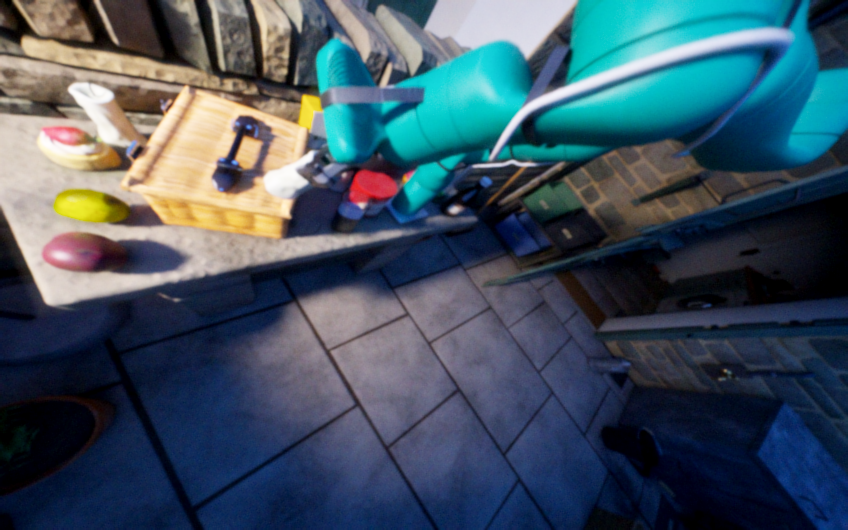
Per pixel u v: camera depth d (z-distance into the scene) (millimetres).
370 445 1078
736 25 85
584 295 2572
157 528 729
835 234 2899
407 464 1113
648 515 1661
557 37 735
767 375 1609
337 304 1285
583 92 110
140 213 436
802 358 1513
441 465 1180
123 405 801
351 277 1392
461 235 2040
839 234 2861
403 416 1196
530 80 152
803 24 116
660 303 3463
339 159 180
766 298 2709
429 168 563
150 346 891
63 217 386
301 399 1033
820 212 2820
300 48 508
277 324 1114
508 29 776
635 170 1700
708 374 1846
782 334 1482
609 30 100
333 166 245
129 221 423
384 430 1130
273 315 1122
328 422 1047
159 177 364
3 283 795
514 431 1455
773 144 202
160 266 416
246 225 473
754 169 264
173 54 470
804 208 2879
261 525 827
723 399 1782
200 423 865
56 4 342
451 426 1287
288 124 525
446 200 894
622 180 1773
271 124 506
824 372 1470
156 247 425
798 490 1357
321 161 271
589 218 1923
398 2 1263
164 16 401
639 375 2247
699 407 1793
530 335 1899
